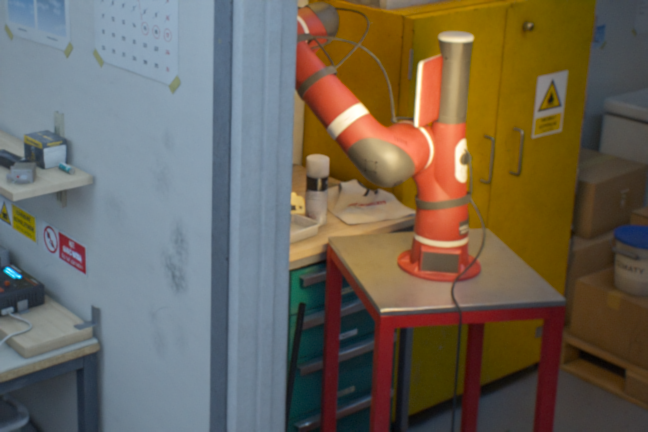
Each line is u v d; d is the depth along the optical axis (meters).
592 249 4.346
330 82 2.835
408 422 3.971
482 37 3.603
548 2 3.746
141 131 2.314
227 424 2.248
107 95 2.396
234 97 2.043
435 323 2.800
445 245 2.931
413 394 3.851
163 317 2.372
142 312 2.437
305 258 3.227
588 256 4.342
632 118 4.671
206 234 2.191
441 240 2.929
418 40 3.438
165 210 2.293
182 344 2.330
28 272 2.852
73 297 2.681
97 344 2.573
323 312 3.343
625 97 4.743
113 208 2.459
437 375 3.902
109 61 2.364
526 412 4.044
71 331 2.549
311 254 3.222
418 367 3.831
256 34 2.010
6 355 2.504
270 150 2.082
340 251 3.109
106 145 2.436
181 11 2.128
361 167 2.811
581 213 4.385
